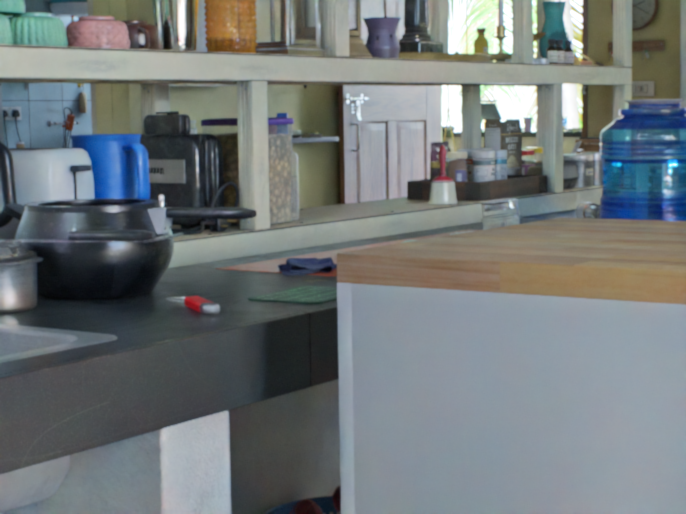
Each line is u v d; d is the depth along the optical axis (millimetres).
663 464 1642
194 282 2512
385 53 3488
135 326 2006
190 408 1903
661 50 8279
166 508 1921
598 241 1965
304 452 3215
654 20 8300
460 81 3626
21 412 1659
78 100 9797
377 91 8591
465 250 1871
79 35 2632
